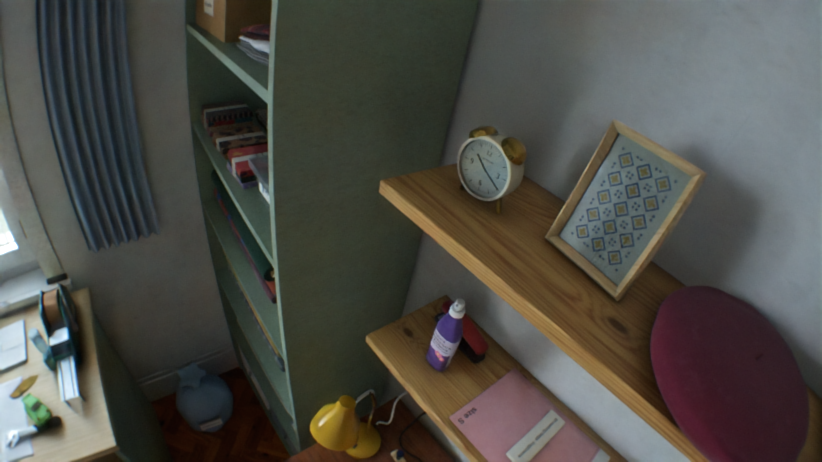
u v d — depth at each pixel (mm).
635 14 426
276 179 541
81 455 650
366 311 922
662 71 426
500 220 512
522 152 468
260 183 734
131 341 1365
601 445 633
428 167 764
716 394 260
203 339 1664
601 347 352
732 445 221
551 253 471
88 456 660
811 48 261
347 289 817
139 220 1089
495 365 764
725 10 333
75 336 885
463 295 868
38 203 843
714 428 237
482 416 648
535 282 418
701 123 406
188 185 1224
